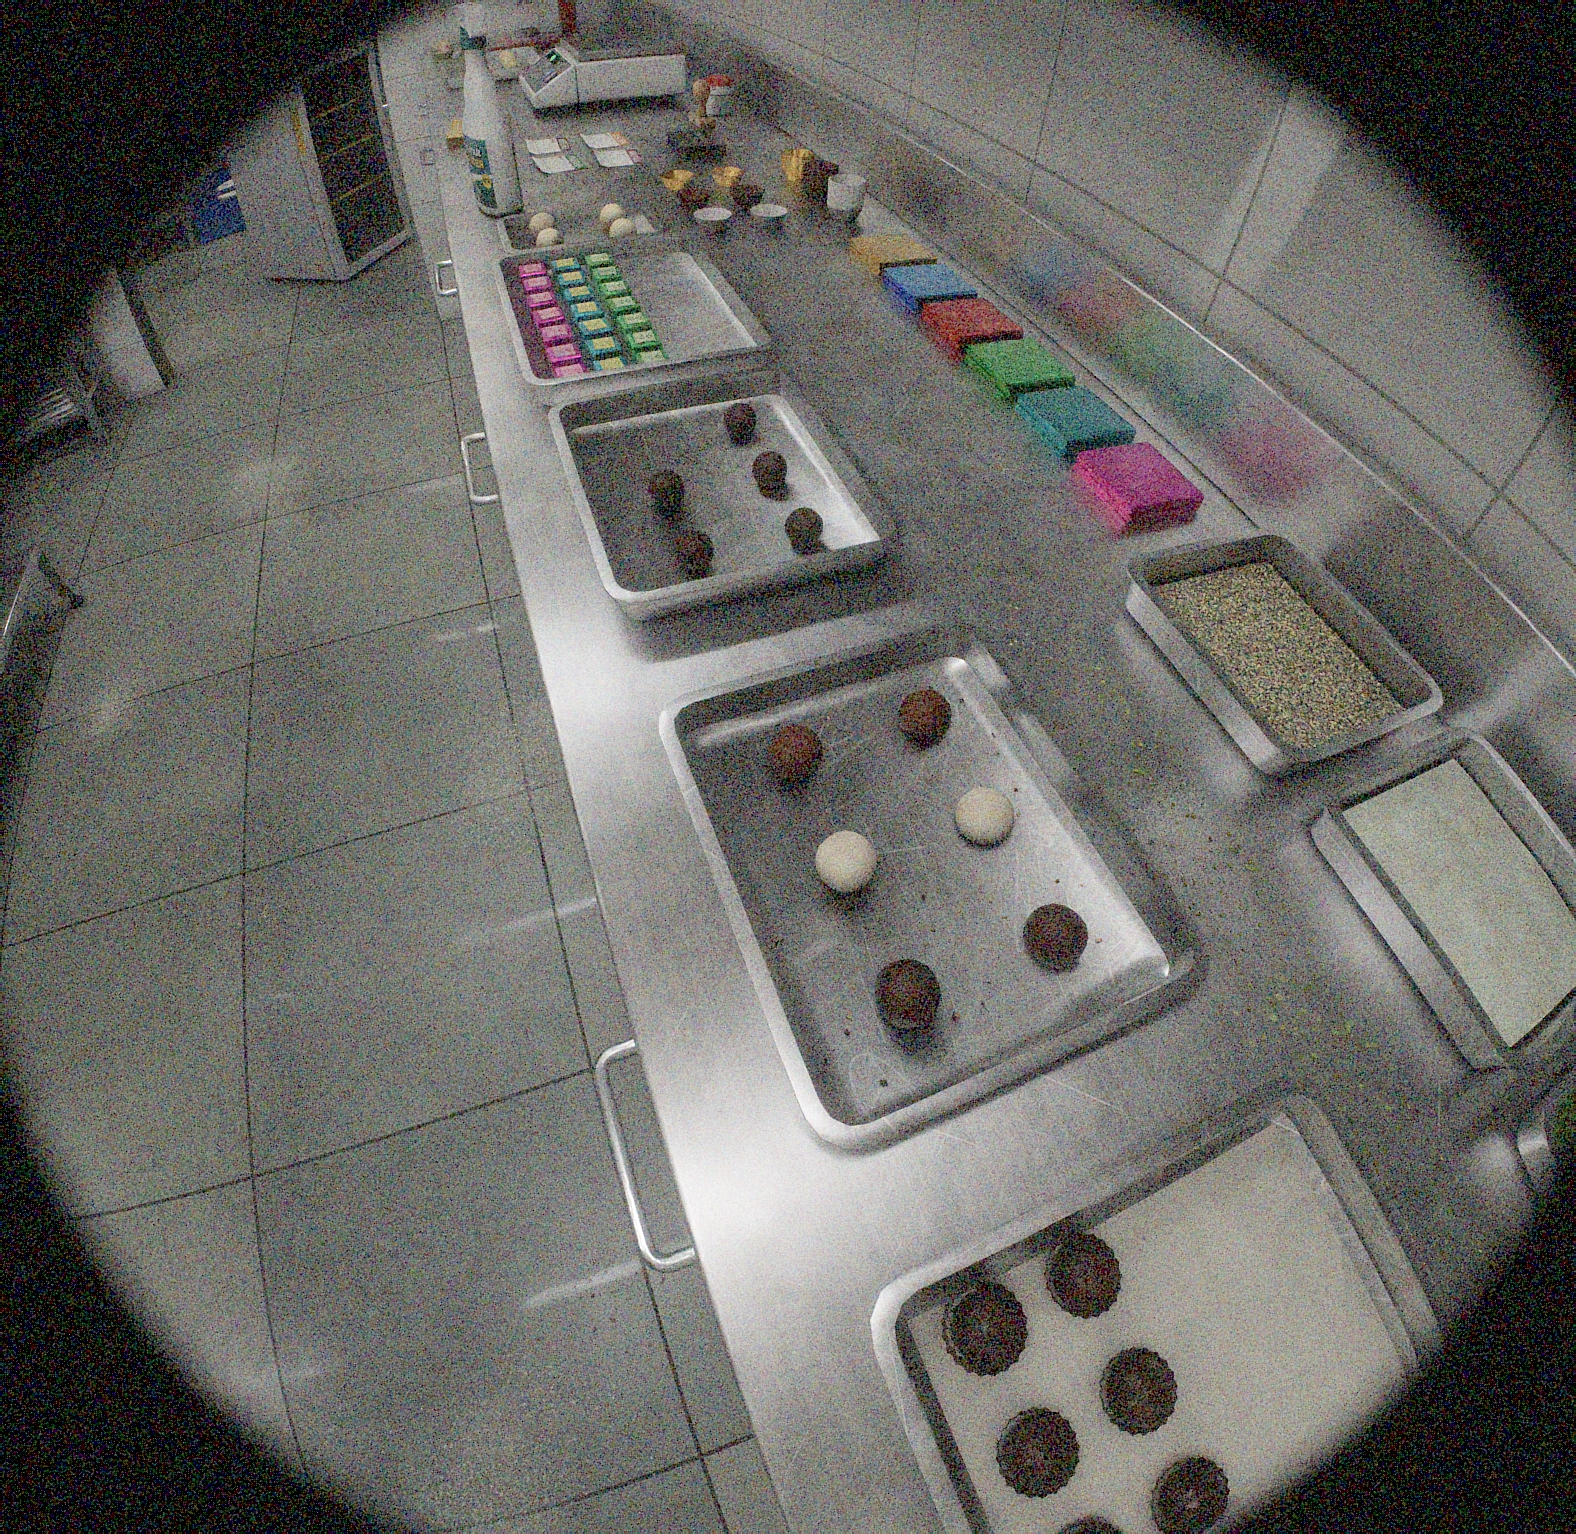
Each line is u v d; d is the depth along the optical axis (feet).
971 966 1.245
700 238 2.676
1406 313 1.465
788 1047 1.074
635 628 1.653
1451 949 1.251
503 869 4.390
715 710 1.455
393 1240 3.278
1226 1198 1.048
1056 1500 0.829
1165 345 2.091
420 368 7.537
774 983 1.130
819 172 3.126
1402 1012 1.236
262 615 5.447
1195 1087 1.159
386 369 7.524
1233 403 1.940
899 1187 1.065
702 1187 1.052
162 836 4.364
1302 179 1.562
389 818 4.536
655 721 1.512
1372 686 1.625
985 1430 0.880
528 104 4.271
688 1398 3.016
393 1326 3.074
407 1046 3.791
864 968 1.235
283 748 4.781
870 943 1.259
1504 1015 1.181
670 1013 1.190
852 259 2.848
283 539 5.943
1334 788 1.363
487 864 4.402
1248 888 1.365
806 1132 1.102
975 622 1.717
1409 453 1.585
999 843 1.380
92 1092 3.475
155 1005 3.783
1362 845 1.295
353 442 6.745
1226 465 2.031
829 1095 1.120
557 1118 3.650
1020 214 2.463
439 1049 3.796
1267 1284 0.979
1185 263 1.996
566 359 2.173
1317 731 1.538
